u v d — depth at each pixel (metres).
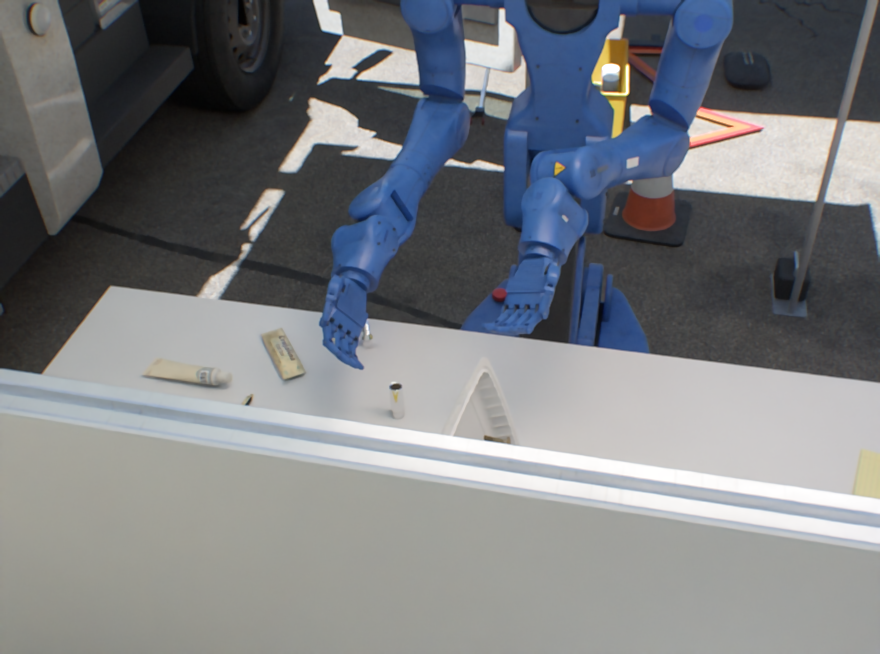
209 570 0.803
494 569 0.708
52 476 0.764
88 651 0.960
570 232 1.510
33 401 0.732
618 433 1.539
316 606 0.801
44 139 2.578
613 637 0.730
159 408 0.725
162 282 3.171
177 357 1.714
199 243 3.332
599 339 2.316
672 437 1.528
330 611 0.801
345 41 4.535
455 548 0.702
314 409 1.604
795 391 1.595
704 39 1.567
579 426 1.554
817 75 4.111
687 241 3.240
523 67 4.264
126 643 0.928
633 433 1.538
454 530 0.688
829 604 0.646
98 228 3.424
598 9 1.594
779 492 0.641
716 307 2.975
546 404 1.594
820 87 4.029
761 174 3.538
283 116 4.001
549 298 1.413
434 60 1.741
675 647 0.720
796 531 0.617
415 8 1.641
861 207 3.355
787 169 3.557
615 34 4.489
